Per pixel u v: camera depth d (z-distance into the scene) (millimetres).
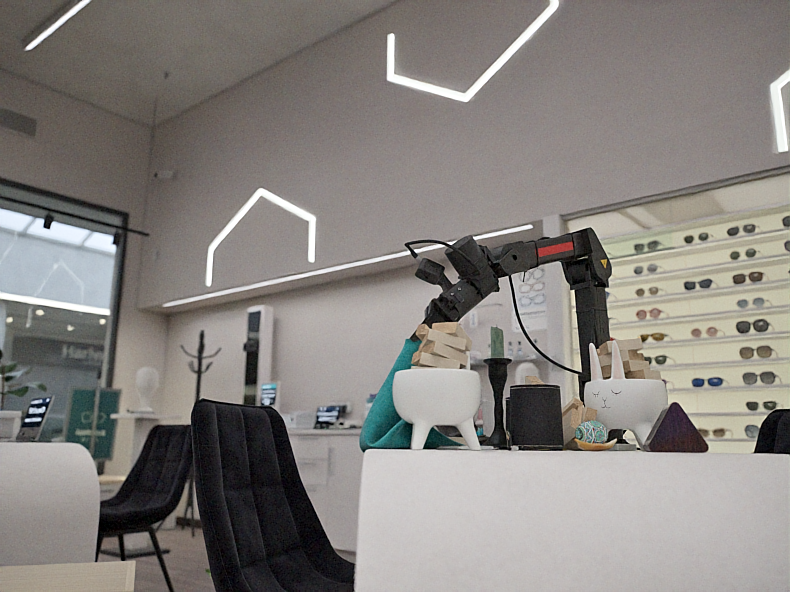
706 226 3586
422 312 4934
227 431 1429
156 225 6848
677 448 1039
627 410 1200
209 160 6425
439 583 732
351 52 5370
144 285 6797
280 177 5679
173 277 6477
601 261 1454
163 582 3778
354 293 5411
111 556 4614
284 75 5890
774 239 3335
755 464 899
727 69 3459
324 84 5518
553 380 3747
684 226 3590
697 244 3450
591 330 1403
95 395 6101
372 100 5118
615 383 1216
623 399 1203
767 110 3302
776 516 795
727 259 3496
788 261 3273
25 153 6187
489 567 744
